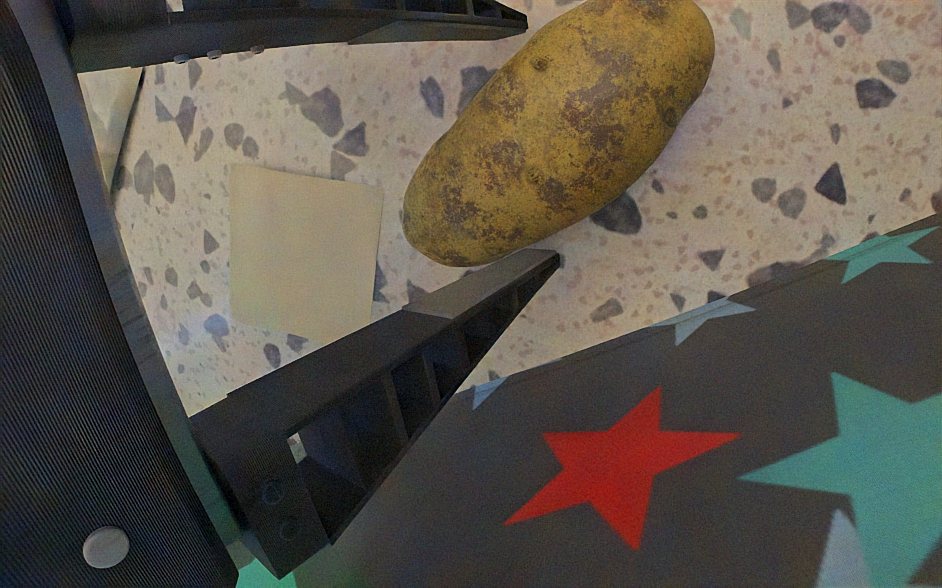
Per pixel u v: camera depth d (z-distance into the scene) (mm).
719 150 138
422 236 140
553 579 84
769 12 119
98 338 52
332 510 95
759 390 103
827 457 76
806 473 76
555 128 115
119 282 64
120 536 53
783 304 130
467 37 122
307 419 84
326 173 169
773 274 146
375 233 172
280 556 81
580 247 158
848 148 127
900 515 59
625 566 79
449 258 141
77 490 50
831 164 130
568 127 114
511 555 95
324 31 88
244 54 160
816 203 135
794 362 105
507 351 178
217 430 82
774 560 65
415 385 113
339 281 180
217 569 66
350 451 94
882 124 122
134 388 56
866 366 90
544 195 122
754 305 138
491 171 121
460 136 125
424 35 109
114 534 53
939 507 57
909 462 65
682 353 135
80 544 50
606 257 157
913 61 113
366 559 115
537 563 90
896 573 53
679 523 82
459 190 127
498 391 172
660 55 106
